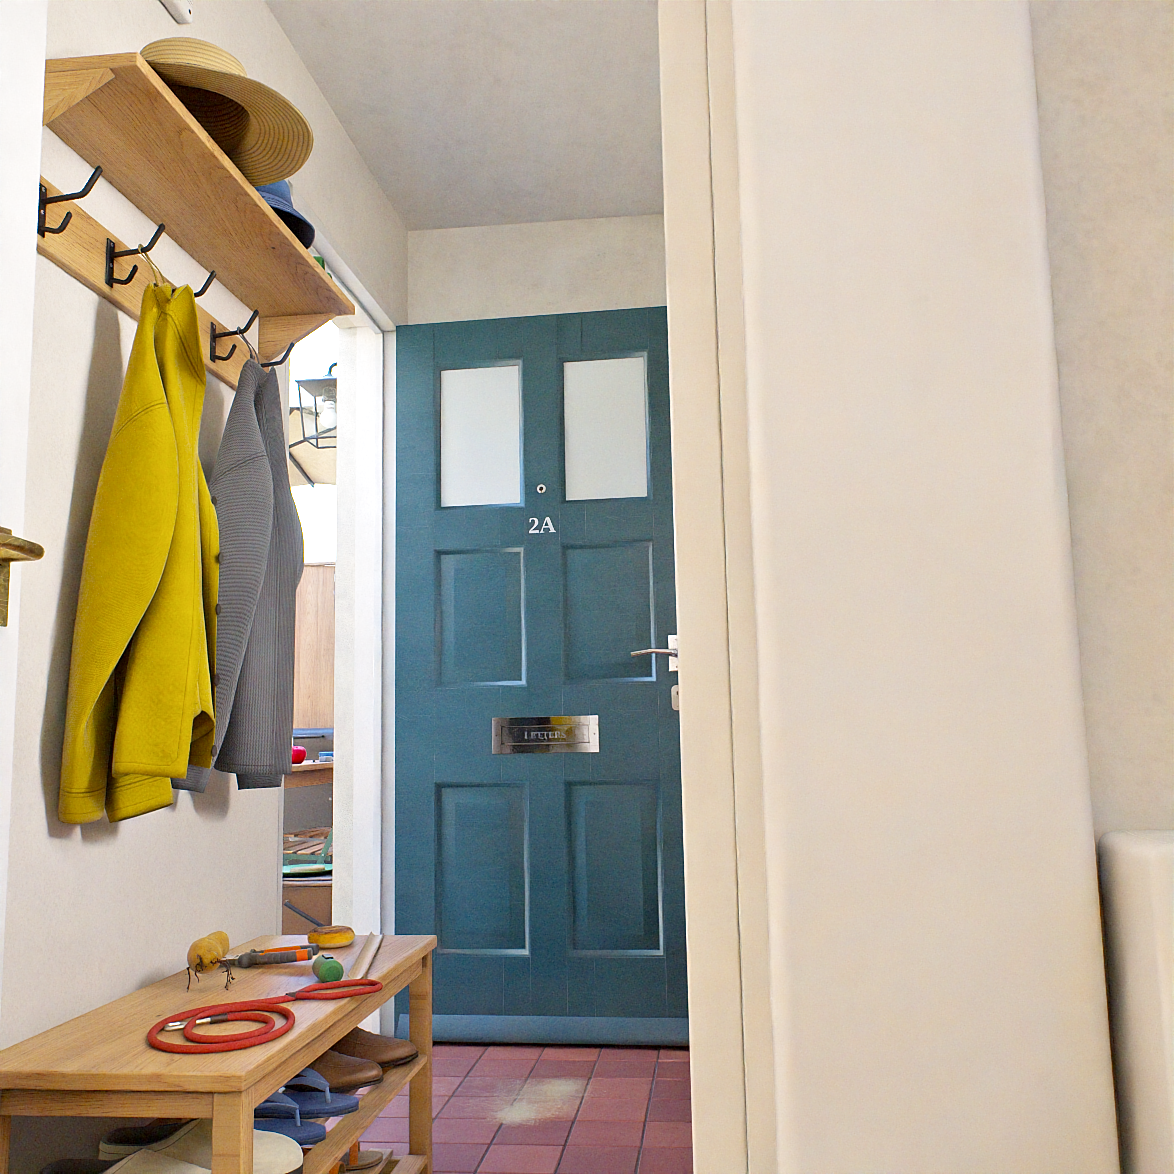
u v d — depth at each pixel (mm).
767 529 222
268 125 1694
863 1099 206
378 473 3385
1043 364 220
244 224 1941
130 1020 1553
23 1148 1488
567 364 3325
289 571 2026
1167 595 226
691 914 259
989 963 207
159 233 1740
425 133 3017
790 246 228
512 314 3521
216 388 2154
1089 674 226
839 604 218
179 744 1567
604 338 3299
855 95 231
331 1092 1878
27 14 1293
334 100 2852
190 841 1985
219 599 1932
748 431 231
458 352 3359
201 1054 1375
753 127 233
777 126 232
